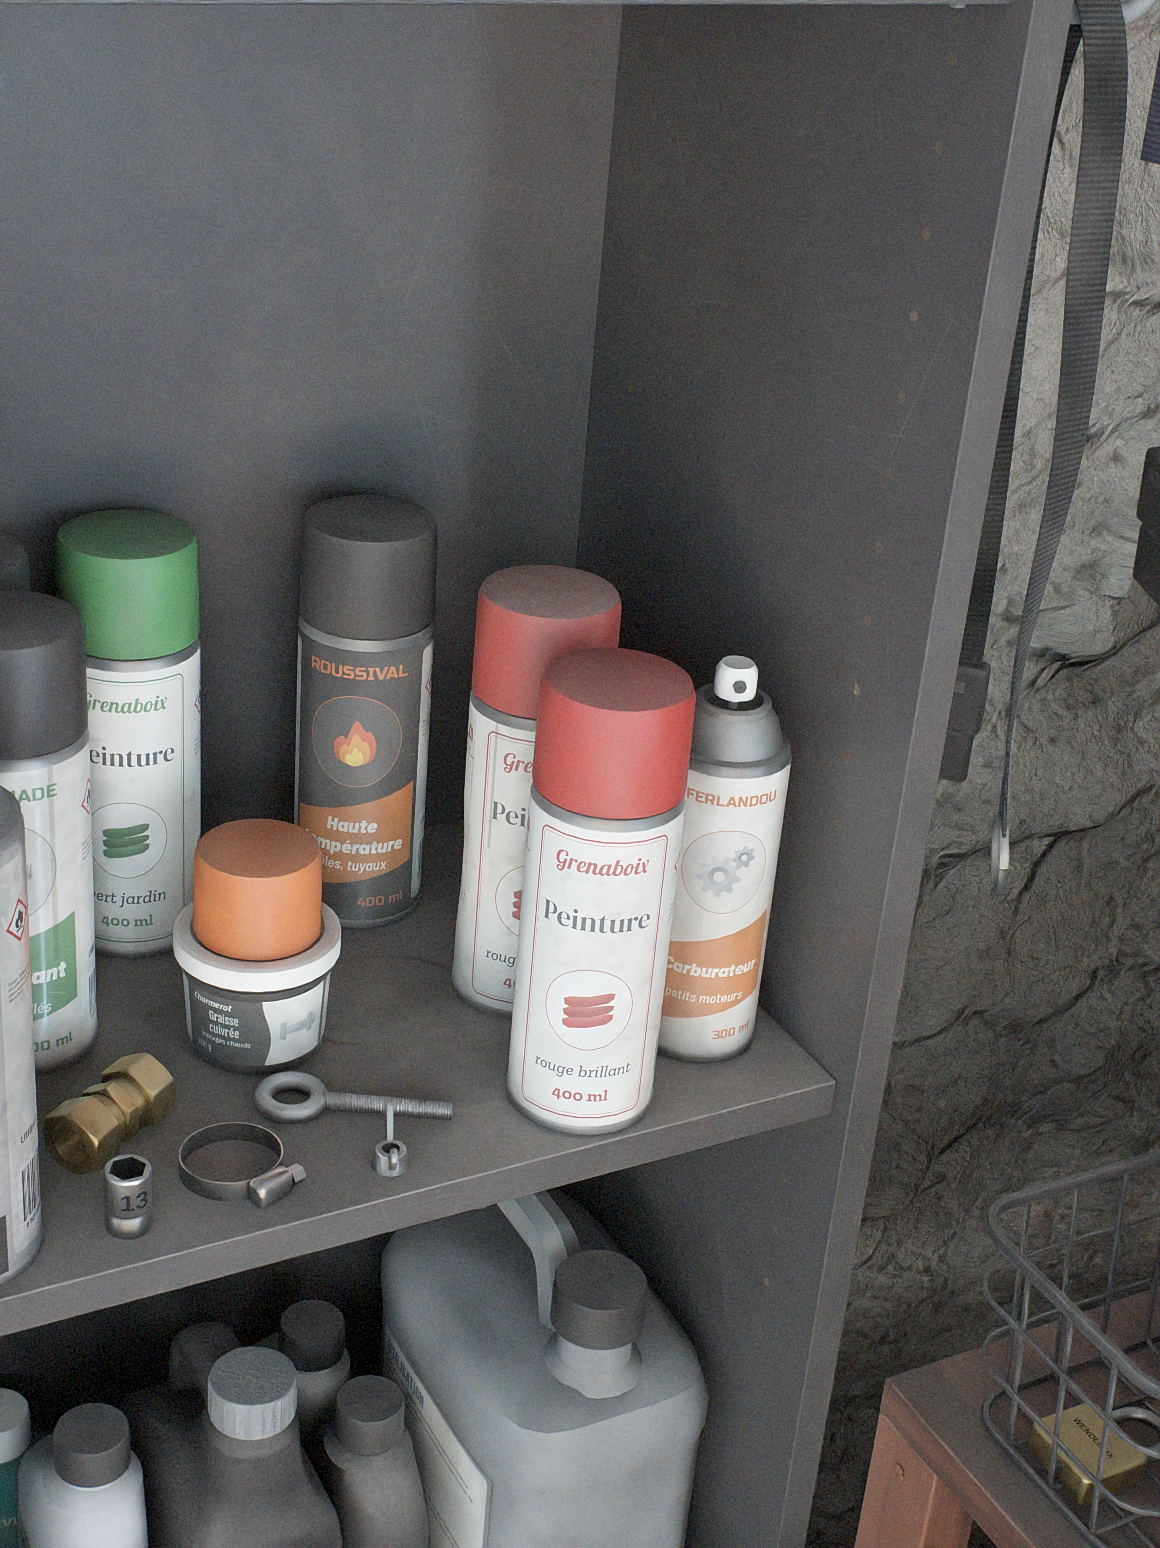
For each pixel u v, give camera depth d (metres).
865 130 0.865
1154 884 1.582
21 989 0.790
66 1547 1.049
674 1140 0.960
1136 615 1.440
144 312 0.971
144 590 0.952
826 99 0.885
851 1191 1.013
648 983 0.919
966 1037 1.571
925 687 0.892
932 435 0.858
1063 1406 1.013
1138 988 1.621
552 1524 1.098
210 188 0.960
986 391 0.837
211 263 0.975
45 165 0.922
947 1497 1.008
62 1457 1.039
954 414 0.844
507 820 0.969
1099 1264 1.752
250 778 1.105
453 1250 1.175
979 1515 0.969
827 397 0.916
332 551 0.987
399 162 0.996
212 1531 1.061
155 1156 0.908
